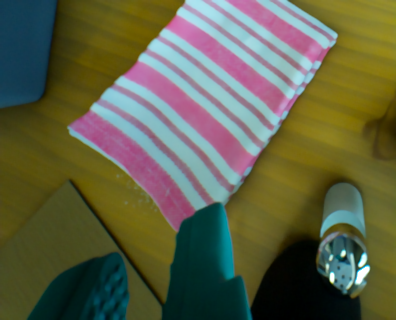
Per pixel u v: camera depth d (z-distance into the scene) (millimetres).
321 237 144
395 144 219
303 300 139
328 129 225
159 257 203
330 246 132
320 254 132
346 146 221
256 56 235
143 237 208
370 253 198
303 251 181
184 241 55
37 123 238
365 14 255
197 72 234
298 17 236
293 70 218
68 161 227
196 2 241
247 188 215
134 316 191
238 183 207
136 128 218
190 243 53
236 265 200
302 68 217
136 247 206
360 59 242
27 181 224
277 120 212
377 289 191
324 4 260
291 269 164
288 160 220
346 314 144
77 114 239
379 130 223
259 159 221
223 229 59
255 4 248
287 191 213
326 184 213
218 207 64
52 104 243
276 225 206
